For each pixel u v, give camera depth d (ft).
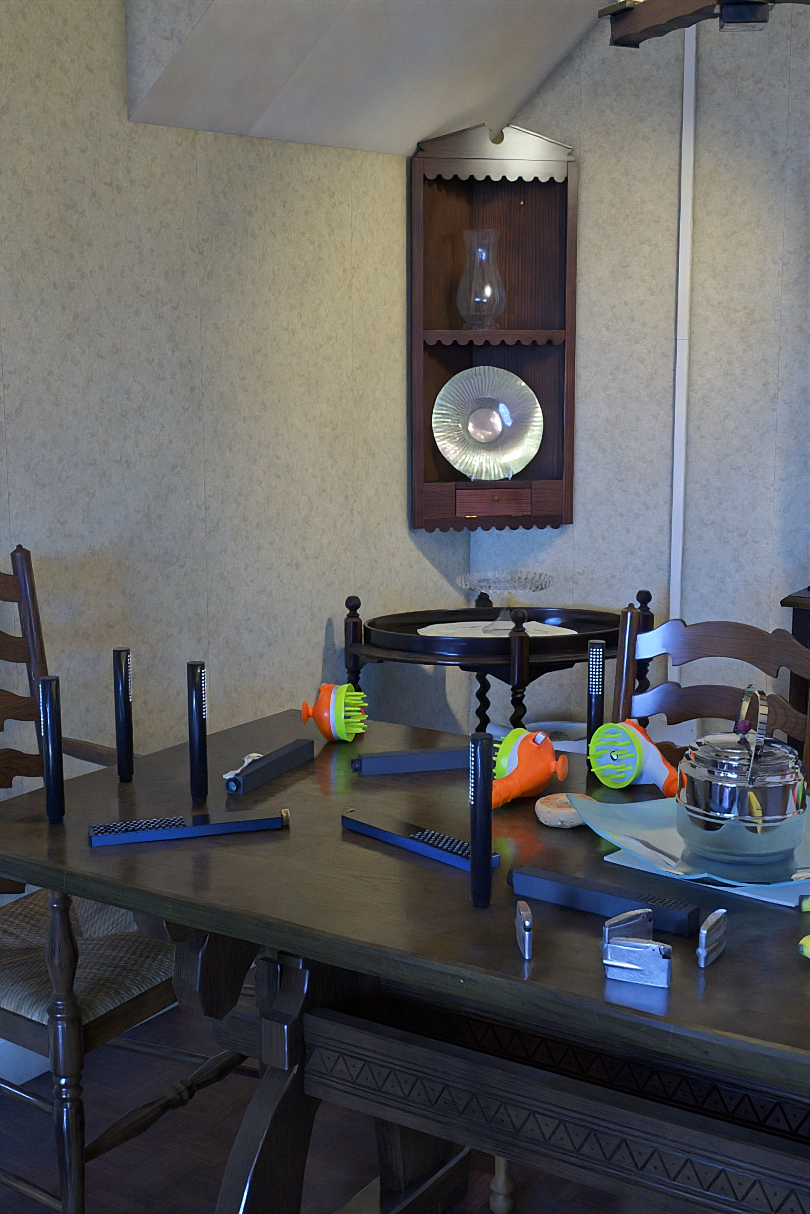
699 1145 5.790
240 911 5.581
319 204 11.164
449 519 12.519
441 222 12.413
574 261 12.378
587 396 12.550
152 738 10.234
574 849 6.260
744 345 11.768
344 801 6.950
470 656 11.069
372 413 11.965
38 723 8.745
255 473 10.857
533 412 12.806
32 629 8.688
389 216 11.900
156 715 10.245
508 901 5.662
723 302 11.807
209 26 9.200
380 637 11.379
